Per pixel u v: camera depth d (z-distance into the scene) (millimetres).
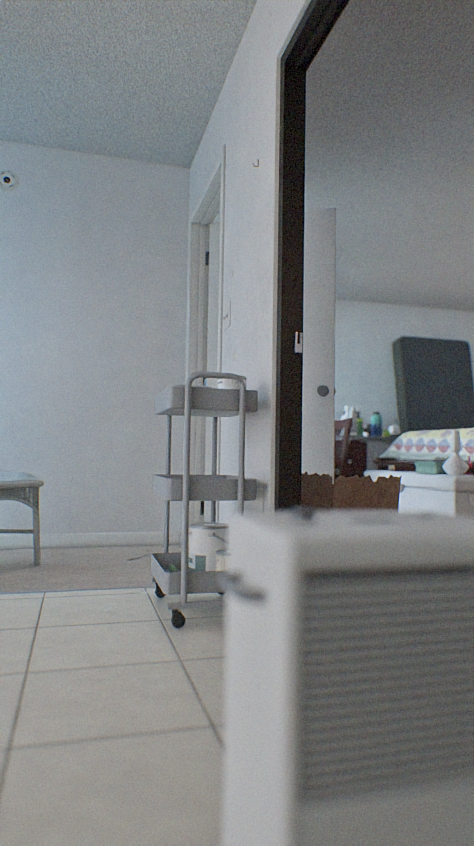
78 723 1252
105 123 3329
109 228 3680
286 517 761
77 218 3630
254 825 656
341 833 588
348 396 6991
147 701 1368
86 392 3599
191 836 890
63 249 3599
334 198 4254
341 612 612
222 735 1210
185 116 3247
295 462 2049
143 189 3749
